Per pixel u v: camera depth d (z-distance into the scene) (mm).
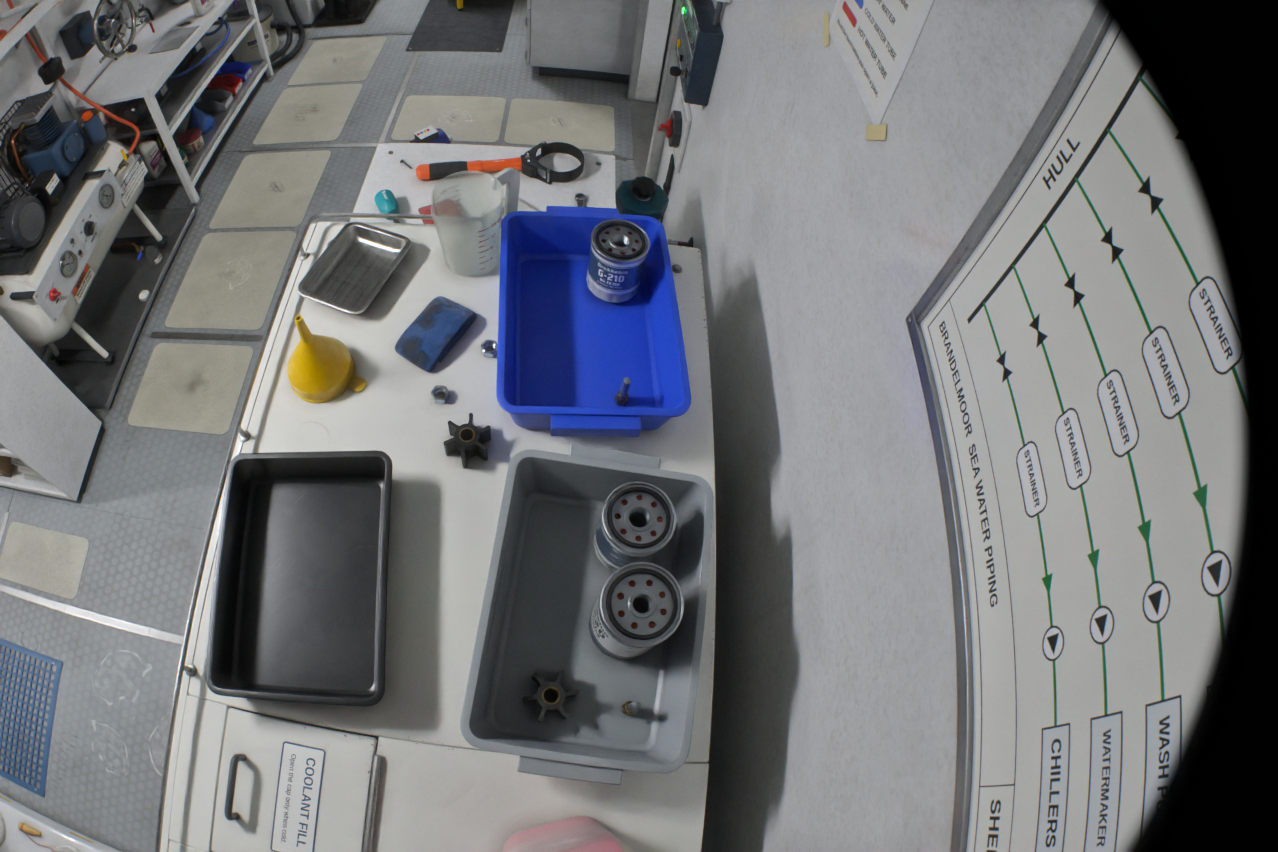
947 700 371
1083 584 247
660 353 820
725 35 1108
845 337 627
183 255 2404
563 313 870
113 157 1940
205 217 2497
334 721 651
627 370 831
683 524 731
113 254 2413
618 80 2866
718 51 1156
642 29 2440
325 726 650
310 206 2494
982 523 359
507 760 635
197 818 593
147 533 1894
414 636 693
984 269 363
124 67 2088
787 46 763
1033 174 292
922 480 458
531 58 2797
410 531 745
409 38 3092
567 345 848
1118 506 226
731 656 912
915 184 465
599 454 707
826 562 633
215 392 2114
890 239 521
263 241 2413
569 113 2746
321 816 602
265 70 2883
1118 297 226
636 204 1330
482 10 3228
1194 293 166
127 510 1927
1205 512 160
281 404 817
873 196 551
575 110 2757
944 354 423
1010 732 284
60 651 1710
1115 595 219
